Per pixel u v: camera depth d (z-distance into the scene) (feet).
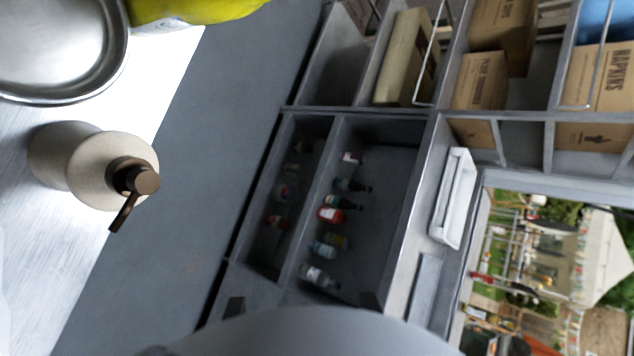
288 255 4.600
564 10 12.716
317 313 0.181
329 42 6.222
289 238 5.943
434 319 4.911
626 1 3.779
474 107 4.371
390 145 5.563
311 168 6.252
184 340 0.183
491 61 4.444
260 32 5.340
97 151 0.784
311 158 6.344
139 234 4.258
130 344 4.383
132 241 4.200
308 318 0.175
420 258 4.233
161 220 4.469
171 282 4.724
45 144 0.937
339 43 6.475
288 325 0.168
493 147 4.927
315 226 4.985
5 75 0.888
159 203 4.412
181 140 4.531
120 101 1.190
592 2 3.929
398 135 5.025
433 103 4.232
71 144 0.889
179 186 4.607
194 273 5.012
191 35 1.366
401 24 5.438
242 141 5.378
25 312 1.069
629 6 3.793
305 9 6.090
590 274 28.601
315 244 4.837
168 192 4.491
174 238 4.662
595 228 29.496
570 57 3.891
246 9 0.901
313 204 4.697
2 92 0.830
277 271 5.869
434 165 4.127
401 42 5.289
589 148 4.187
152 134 1.298
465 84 4.549
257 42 5.321
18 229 1.022
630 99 3.464
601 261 29.200
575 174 4.542
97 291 3.962
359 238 5.164
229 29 4.874
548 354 36.031
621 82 3.548
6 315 0.841
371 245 5.009
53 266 1.106
